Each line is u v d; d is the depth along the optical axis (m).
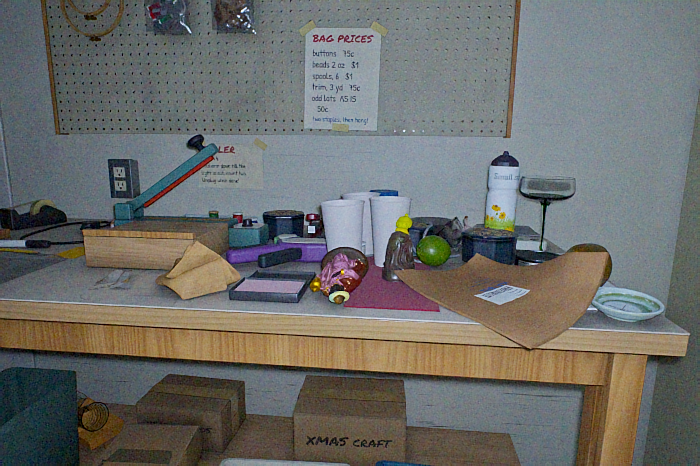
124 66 1.275
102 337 0.751
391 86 1.204
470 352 0.684
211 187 1.352
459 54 1.170
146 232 0.848
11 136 1.397
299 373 1.440
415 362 0.697
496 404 1.385
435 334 0.632
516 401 1.376
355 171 1.298
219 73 1.253
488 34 1.154
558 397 1.359
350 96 1.220
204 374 1.480
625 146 1.205
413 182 1.285
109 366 1.515
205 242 0.894
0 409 1.176
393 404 1.244
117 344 0.750
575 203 1.247
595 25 1.158
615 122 1.196
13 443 0.990
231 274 0.740
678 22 1.136
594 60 1.174
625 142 1.203
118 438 1.193
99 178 1.390
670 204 1.220
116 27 1.257
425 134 1.218
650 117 1.184
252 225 1.039
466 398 1.393
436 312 0.658
